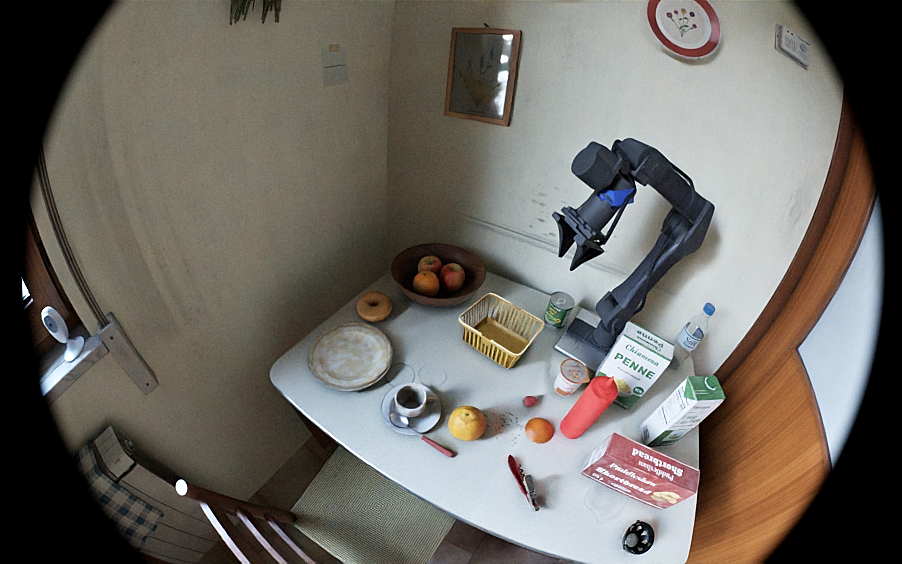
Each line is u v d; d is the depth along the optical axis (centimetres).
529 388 61.9
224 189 52.5
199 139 42.5
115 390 32.2
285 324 83.0
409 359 66.1
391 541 51.4
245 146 53.4
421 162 94.9
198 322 54.3
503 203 87.9
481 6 61.1
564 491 41.9
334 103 71.1
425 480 43.4
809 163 34.2
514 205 86.4
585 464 45.4
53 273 20.0
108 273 30.6
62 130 13.5
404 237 114.4
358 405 54.5
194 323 53.2
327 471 64.6
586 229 47.3
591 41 54.2
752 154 44.8
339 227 92.4
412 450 48.1
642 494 36.7
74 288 22.9
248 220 61.3
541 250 88.8
